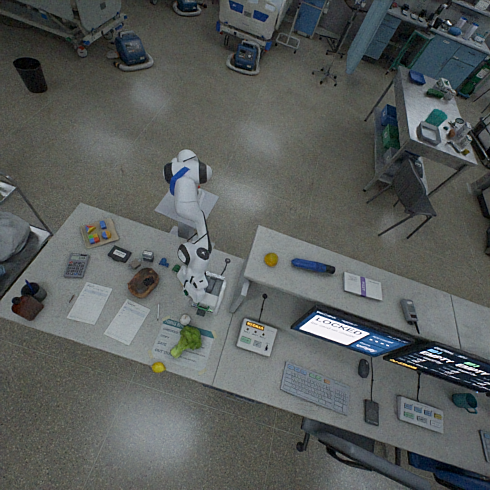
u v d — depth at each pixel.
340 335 1.427
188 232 2.132
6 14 3.533
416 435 1.494
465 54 5.245
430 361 1.396
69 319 1.408
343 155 3.904
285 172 3.444
